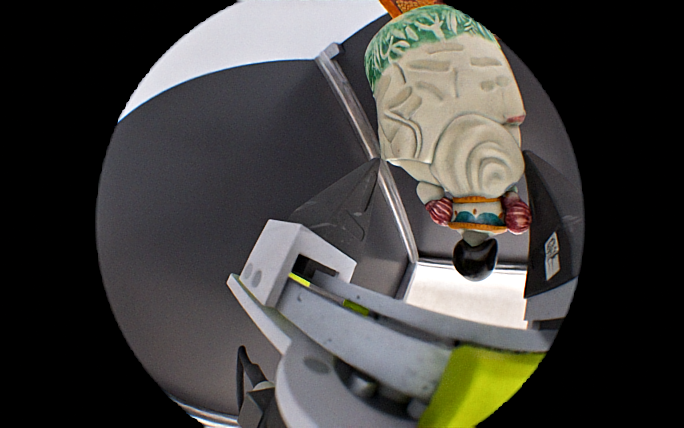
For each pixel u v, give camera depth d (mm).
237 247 230
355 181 74
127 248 109
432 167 58
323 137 361
